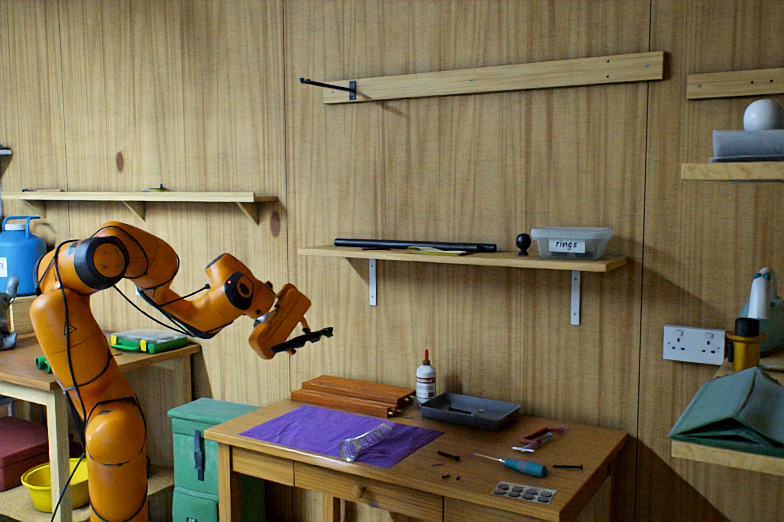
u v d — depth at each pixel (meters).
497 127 2.157
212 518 2.459
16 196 3.191
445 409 2.210
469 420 2.059
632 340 2.011
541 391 2.161
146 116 2.913
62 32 3.131
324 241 2.518
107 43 2.992
